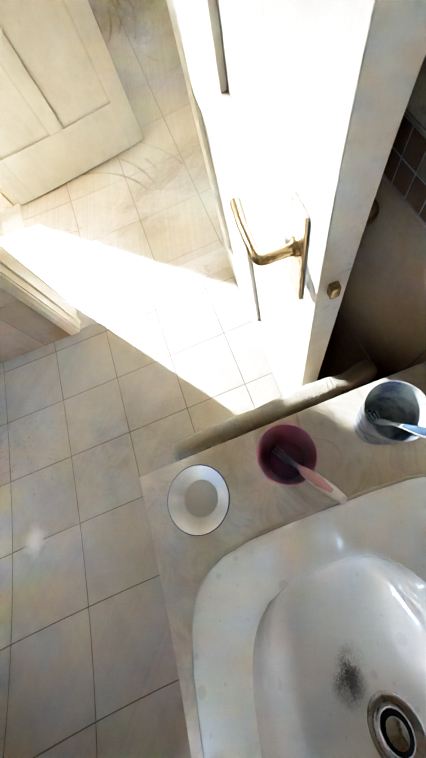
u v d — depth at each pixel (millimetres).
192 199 1883
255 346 1471
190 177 1952
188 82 877
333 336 838
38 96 1774
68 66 1752
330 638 467
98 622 1197
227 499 424
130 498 1330
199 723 360
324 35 209
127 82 2381
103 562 1263
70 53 1724
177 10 702
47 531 1348
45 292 1476
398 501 390
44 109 1819
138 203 1955
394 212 425
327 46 209
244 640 371
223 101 536
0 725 1160
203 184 1909
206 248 1734
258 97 401
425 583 367
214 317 1569
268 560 392
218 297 1606
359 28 178
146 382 1510
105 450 1426
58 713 1136
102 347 1630
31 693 1169
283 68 310
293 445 451
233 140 555
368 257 524
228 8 418
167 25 2502
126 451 1406
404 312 488
